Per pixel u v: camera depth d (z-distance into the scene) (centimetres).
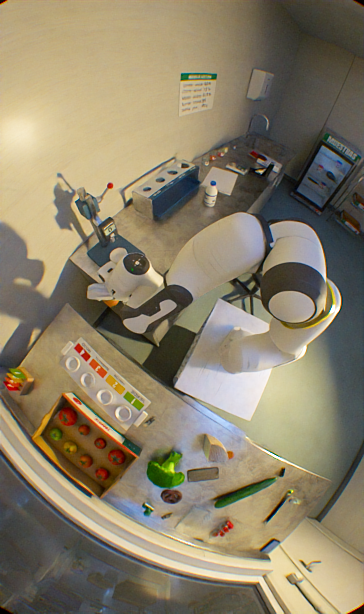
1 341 77.1
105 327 174.6
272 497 58.2
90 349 80.1
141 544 36.3
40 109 31.4
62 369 76.7
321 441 140.5
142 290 51.7
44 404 70.1
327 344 177.7
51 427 66.3
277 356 48.4
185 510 56.6
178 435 70.5
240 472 64.4
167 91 62.1
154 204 109.7
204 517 55.0
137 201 99.2
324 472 125.8
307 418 150.5
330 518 84.4
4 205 46.3
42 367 76.1
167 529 50.6
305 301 21.9
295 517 51.2
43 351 78.7
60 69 22.8
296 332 34.8
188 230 103.9
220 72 67.4
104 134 61.0
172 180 99.3
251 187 122.6
